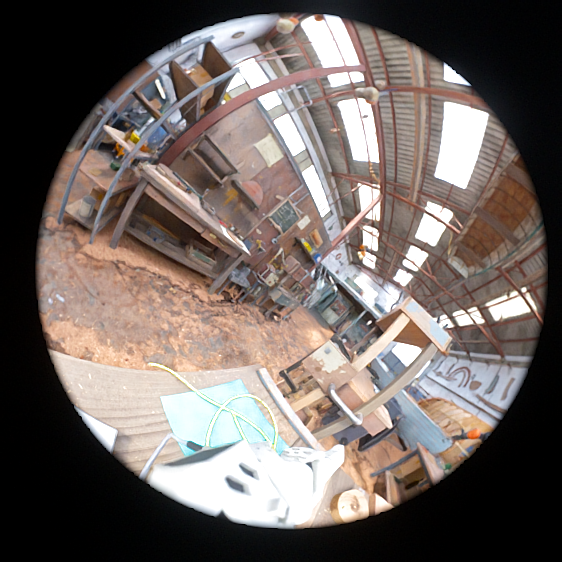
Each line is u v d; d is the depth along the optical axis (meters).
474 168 1.211
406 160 2.949
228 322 1.664
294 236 3.031
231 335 1.513
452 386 3.202
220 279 1.712
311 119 3.588
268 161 1.723
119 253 0.718
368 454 0.797
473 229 1.554
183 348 0.853
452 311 5.099
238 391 0.218
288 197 1.983
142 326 0.642
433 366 6.459
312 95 2.575
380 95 1.556
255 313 2.493
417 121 1.289
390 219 5.771
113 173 0.463
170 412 0.090
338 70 0.827
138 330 0.591
